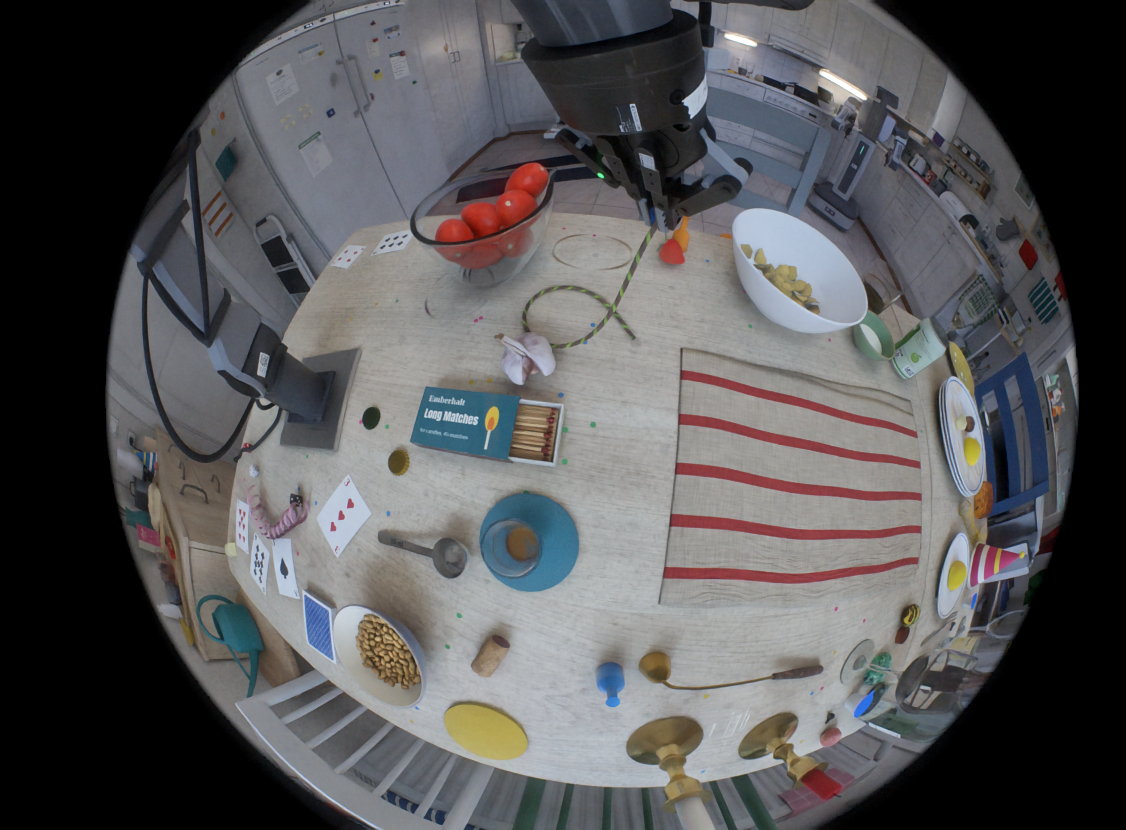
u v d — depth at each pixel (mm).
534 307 363
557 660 211
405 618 219
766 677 175
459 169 1911
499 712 178
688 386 317
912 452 271
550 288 369
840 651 182
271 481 266
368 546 248
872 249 1646
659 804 189
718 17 821
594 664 210
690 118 87
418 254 421
